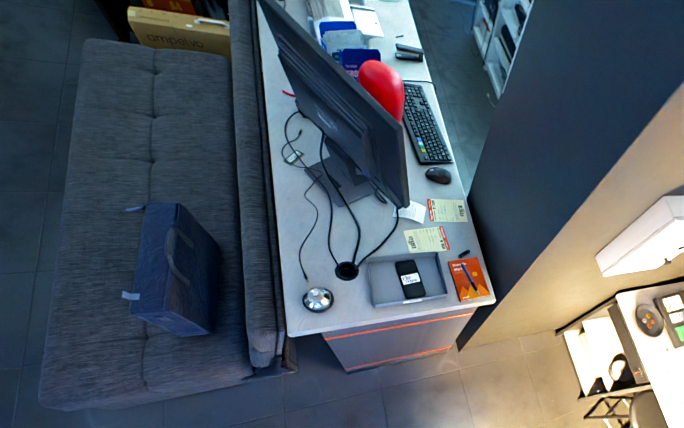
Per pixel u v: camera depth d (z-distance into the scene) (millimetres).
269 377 1506
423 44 2917
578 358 2127
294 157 1115
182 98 1558
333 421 1630
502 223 1102
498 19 2698
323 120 940
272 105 1165
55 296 1143
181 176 1425
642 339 1535
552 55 721
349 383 1717
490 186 1145
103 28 1980
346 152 990
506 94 937
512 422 1931
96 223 1258
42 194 1573
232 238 1404
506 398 1973
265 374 1386
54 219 1553
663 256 1007
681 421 1437
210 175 1467
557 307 1586
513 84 893
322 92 841
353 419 1663
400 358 1739
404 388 1799
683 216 776
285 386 1617
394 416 1731
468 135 2686
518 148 923
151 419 1409
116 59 1518
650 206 818
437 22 3103
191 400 1477
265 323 998
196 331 1181
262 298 1020
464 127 2705
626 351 1616
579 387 2168
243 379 1363
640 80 527
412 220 1184
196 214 1389
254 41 1391
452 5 3287
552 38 712
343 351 1308
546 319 1785
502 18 2699
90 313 1153
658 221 803
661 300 1628
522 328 1829
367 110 793
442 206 1249
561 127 732
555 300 1444
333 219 1083
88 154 1335
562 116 722
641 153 596
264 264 1062
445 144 1364
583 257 1027
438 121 1409
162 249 1041
